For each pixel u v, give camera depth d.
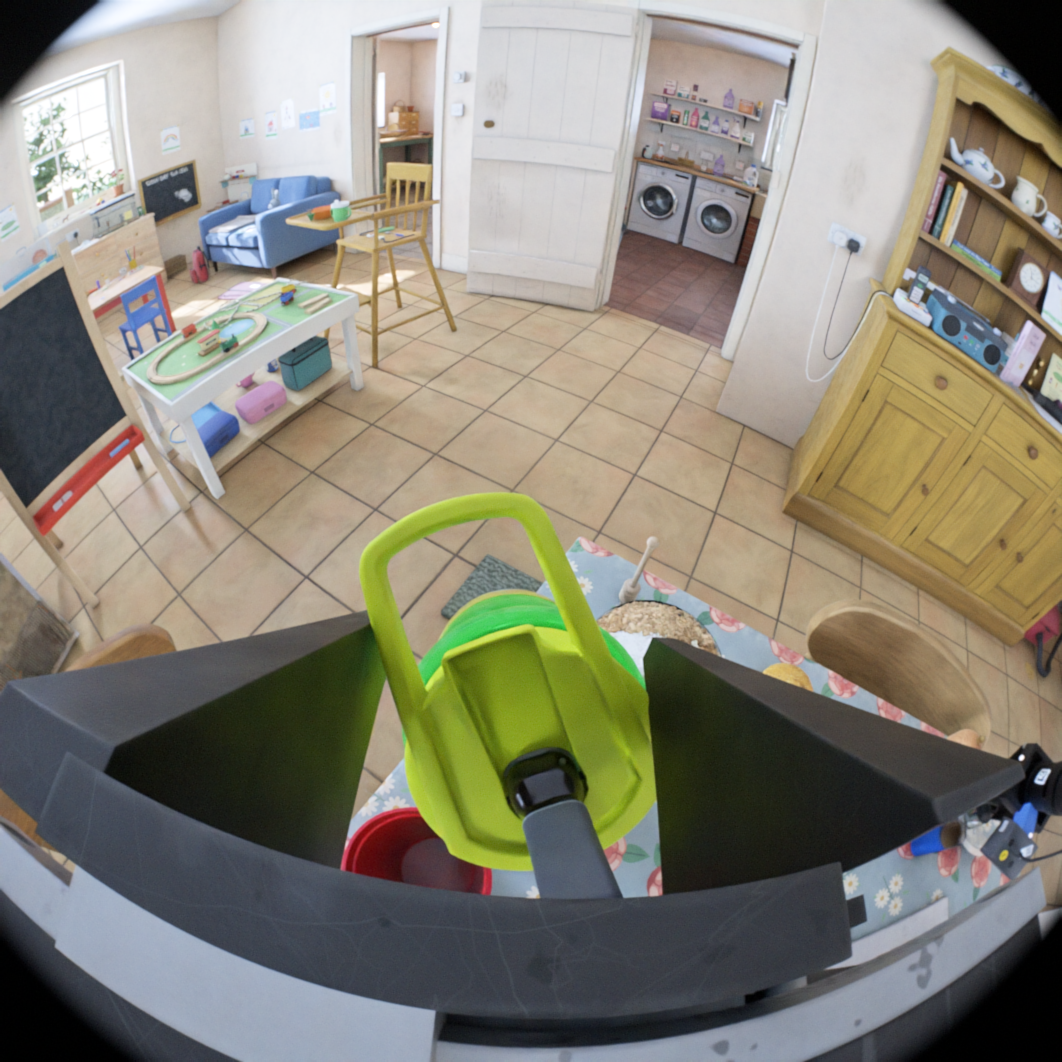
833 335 1.590
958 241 0.959
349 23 1.863
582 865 0.076
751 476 1.871
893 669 0.503
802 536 1.666
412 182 5.424
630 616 0.428
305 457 1.749
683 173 3.744
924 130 0.783
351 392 2.050
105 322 2.815
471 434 1.894
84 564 1.296
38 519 0.941
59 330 0.862
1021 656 1.270
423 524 0.095
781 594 1.478
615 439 1.942
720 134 3.510
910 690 0.490
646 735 0.105
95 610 1.186
